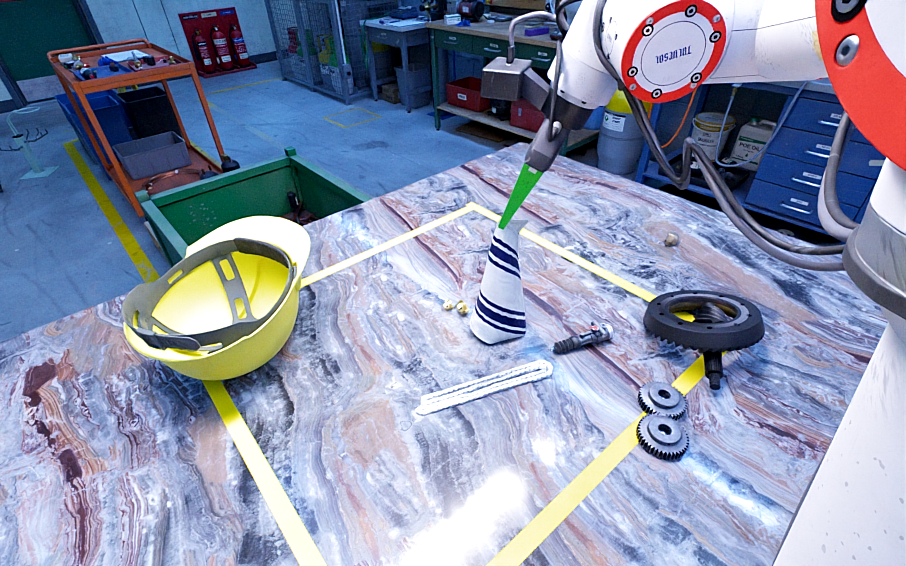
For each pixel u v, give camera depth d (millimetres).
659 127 3321
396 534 526
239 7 6109
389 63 4987
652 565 491
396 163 3608
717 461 582
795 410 637
